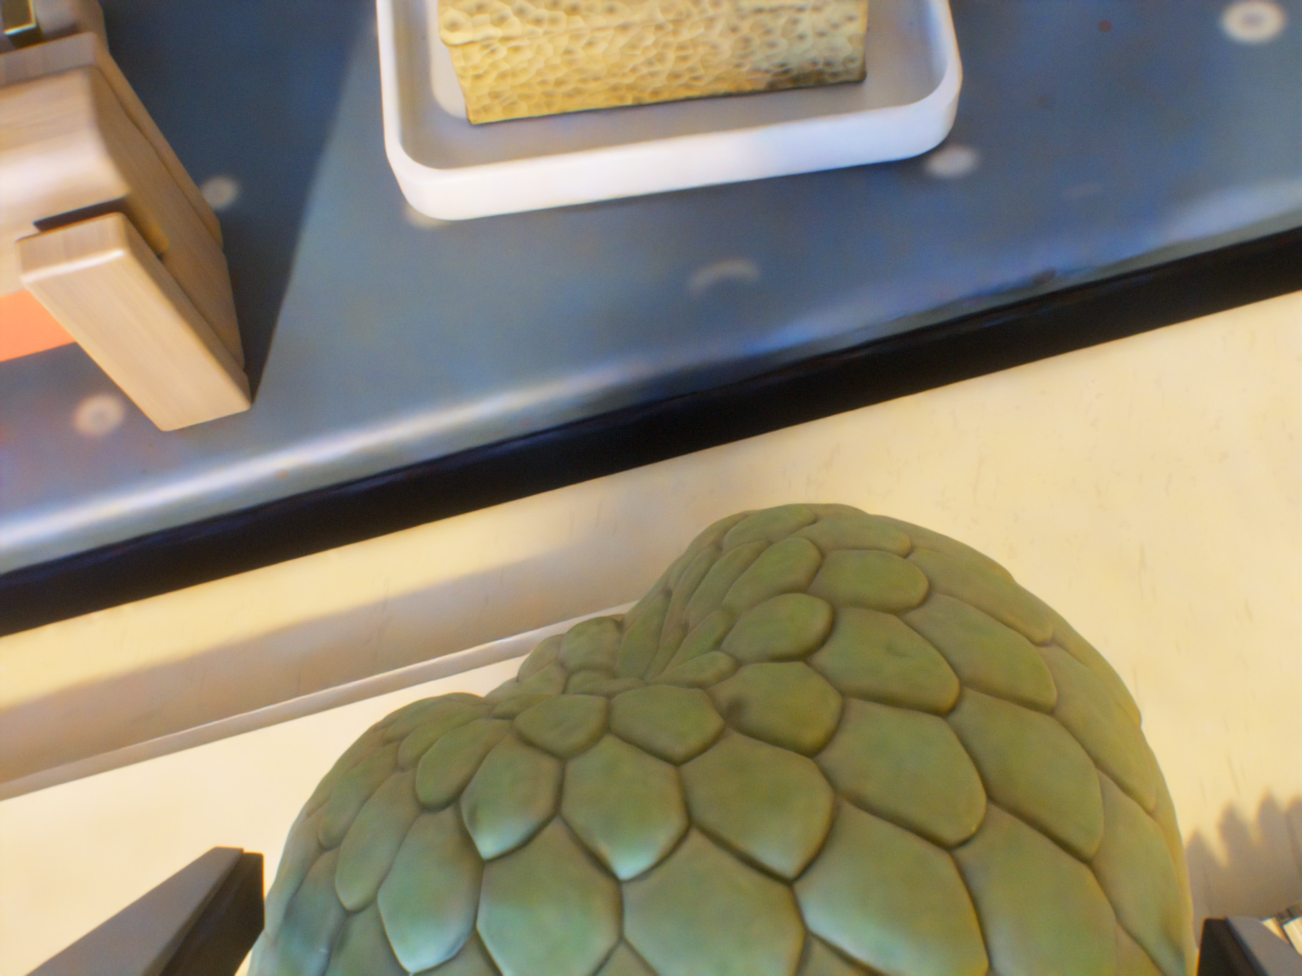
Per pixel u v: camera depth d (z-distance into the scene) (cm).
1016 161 37.3
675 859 13.2
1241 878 31.5
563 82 36.3
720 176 36.9
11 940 31.3
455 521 35.4
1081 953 13.6
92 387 37.3
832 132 35.7
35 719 34.7
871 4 37.9
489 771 14.1
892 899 13.0
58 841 31.9
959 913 13.2
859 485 34.9
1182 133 37.2
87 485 36.4
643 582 34.6
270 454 36.4
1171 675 33.0
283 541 40.2
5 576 38.0
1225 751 32.4
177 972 13.1
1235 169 36.8
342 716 32.3
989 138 37.6
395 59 37.2
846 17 34.8
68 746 34.4
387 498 39.3
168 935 13.4
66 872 31.6
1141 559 33.8
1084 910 13.7
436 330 37.1
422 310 37.3
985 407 35.3
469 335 36.9
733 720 14.2
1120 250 36.8
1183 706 32.7
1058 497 34.5
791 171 37.0
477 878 13.7
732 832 13.3
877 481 34.9
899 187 37.3
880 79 37.2
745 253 37.1
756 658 15.0
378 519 40.4
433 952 13.5
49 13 38.1
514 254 37.6
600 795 13.6
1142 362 35.4
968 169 37.4
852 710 14.3
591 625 17.9
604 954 13.0
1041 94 37.9
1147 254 37.1
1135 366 35.3
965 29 38.7
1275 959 14.0
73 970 12.7
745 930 12.8
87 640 35.2
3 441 37.0
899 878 13.2
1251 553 33.7
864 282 36.6
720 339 36.5
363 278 37.7
